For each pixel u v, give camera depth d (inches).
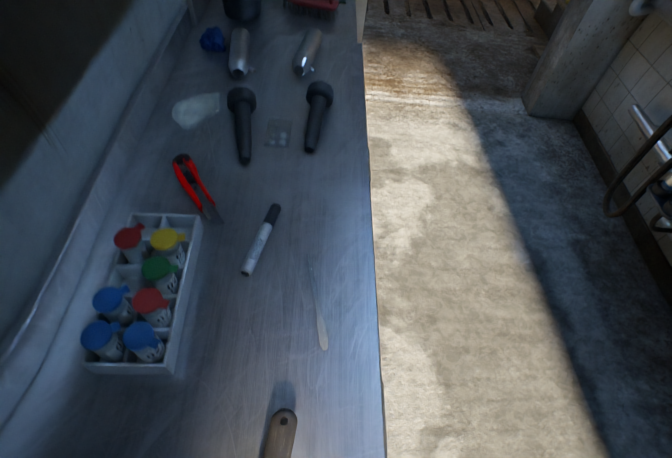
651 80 73.39
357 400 19.63
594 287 67.62
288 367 20.23
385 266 65.71
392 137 85.61
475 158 84.30
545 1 124.29
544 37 122.65
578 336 61.70
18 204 17.73
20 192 17.81
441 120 90.93
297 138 30.60
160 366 18.11
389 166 80.15
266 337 21.04
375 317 22.36
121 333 19.29
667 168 59.45
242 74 34.46
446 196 76.78
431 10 124.48
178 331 20.09
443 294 63.72
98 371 18.57
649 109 73.37
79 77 21.66
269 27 41.57
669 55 70.59
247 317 21.58
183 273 21.05
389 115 90.05
